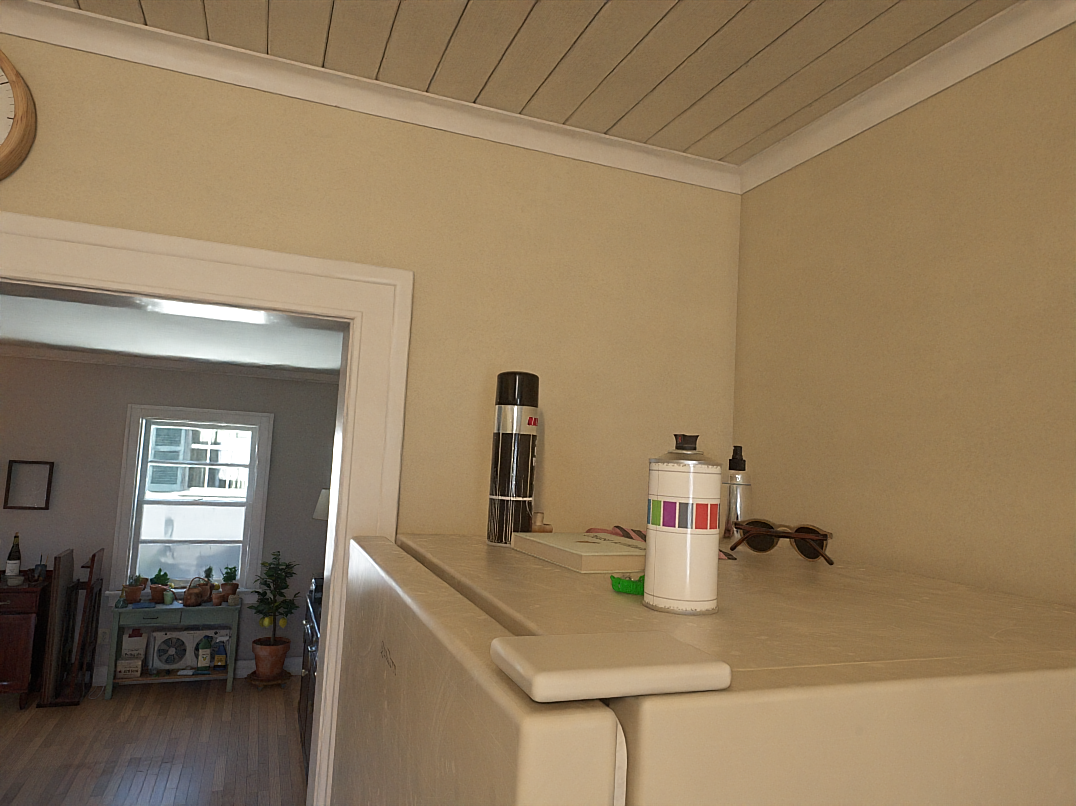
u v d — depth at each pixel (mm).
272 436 5807
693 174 1406
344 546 1128
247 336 4076
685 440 651
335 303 1144
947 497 968
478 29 1005
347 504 1133
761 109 1185
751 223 1415
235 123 1119
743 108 1185
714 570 629
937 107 1033
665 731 389
